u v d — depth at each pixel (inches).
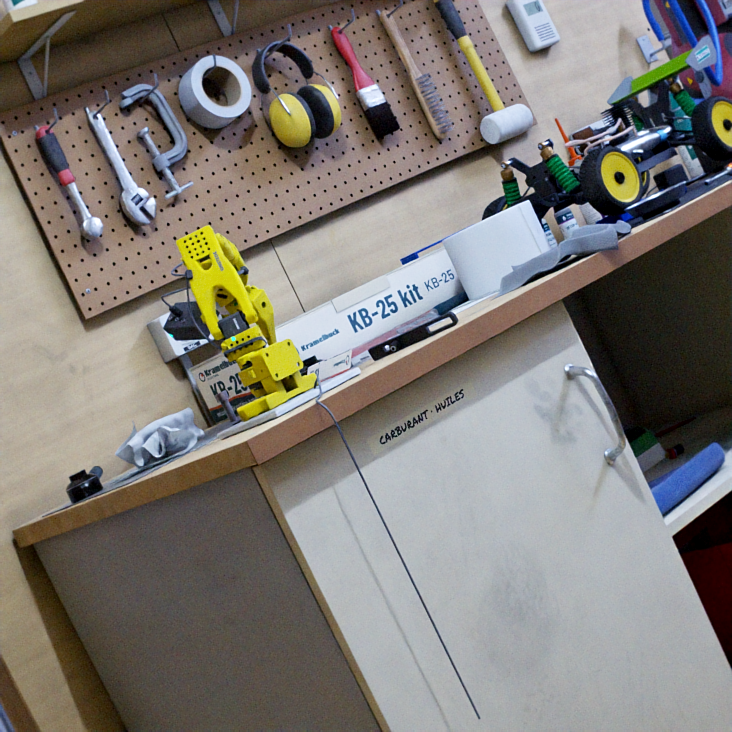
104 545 86.02
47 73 99.30
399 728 73.10
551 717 78.43
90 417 97.69
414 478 77.06
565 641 80.11
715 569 102.73
